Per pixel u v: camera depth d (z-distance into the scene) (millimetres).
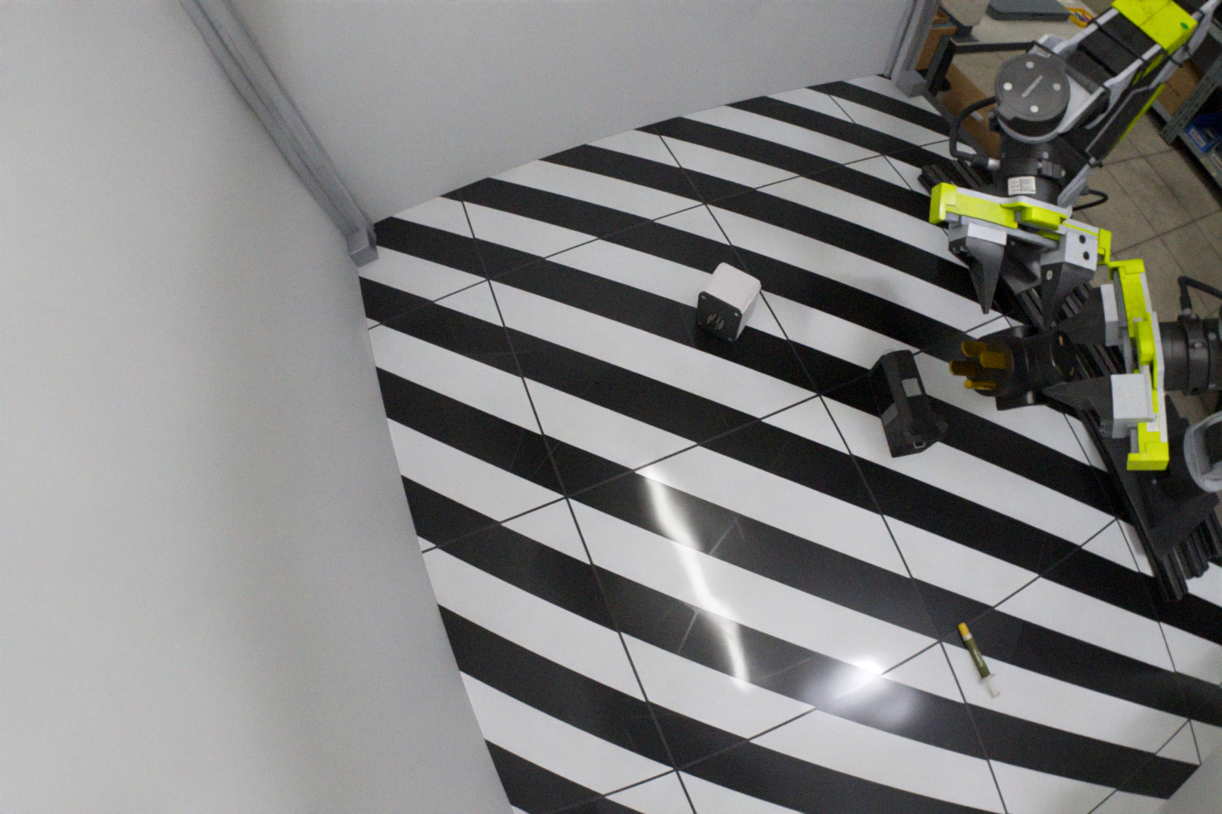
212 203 386
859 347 685
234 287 395
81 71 218
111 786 136
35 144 180
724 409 667
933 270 721
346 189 709
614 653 578
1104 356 628
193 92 376
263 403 393
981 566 579
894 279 718
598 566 612
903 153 802
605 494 640
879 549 597
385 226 803
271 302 460
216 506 291
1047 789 475
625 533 623
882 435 643
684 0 641
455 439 673
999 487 610
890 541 599
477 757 510
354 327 681
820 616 577
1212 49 1503
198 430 297
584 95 744
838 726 533
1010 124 339
